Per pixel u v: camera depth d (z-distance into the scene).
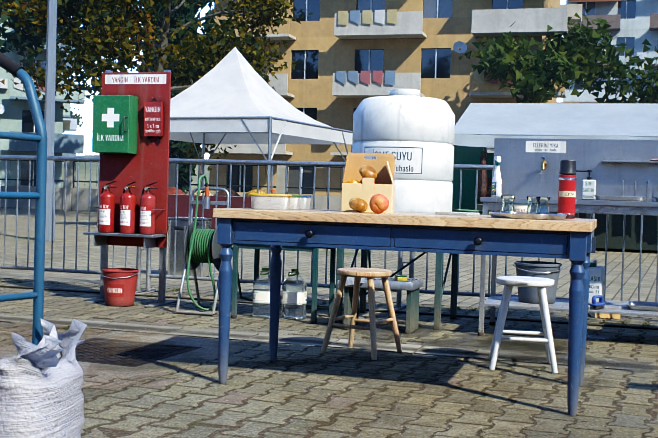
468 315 6.936
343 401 4.001
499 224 3.898
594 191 6.189
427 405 3.977
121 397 3.957
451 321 6.718
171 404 3.867
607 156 6.354
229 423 3.568
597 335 6.234
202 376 4.466
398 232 4.056
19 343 2.239
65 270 8.172
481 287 6.034
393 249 4.065
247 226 4.250
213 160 7.767
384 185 4.386
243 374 4.527
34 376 2.263
